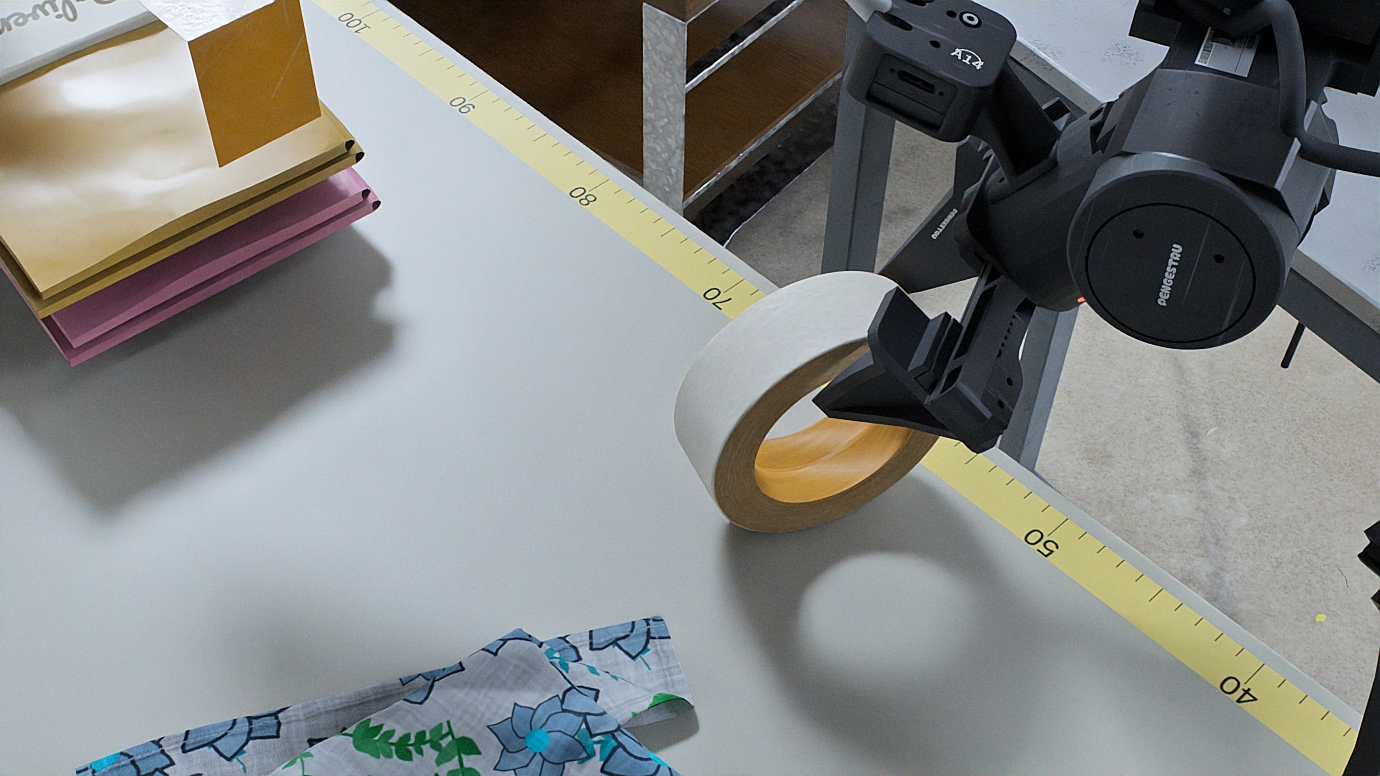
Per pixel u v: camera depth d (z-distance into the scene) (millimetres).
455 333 781
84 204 724
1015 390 569
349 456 730
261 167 748
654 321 789
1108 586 690
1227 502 1842
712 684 656
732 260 818
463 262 814
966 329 569
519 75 2069
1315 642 1720
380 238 824
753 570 693
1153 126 470
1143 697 655
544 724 623
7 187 724
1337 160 454
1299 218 471
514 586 686
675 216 839
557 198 846
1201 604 685
